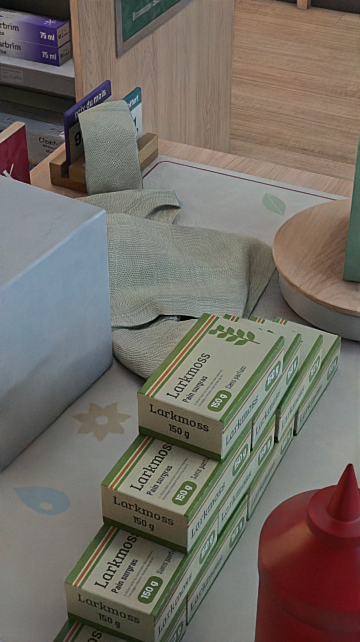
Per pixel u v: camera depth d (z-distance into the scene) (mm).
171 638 673
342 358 935
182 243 1041
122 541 672
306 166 2836
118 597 637
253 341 722
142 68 2164
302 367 813
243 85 3251
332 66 3370
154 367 888
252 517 784
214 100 2571
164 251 1004
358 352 942
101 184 1143
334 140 2958
